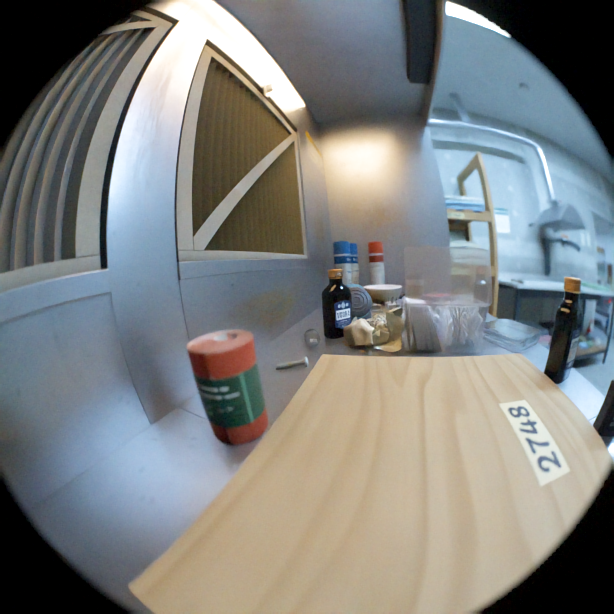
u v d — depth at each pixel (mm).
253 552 59
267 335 432
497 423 116
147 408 174
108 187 122
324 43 291
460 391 178
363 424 165
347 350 365
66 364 95
